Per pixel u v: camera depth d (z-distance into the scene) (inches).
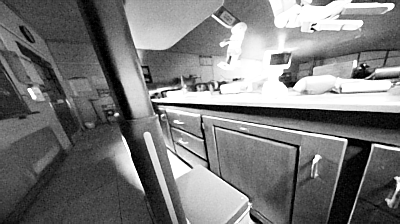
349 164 12.13
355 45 274.47
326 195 13.81
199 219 20.95
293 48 241.41
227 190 26.18
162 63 176.12
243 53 238.15
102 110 144.31
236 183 26.06
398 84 17.55
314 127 13.18
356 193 11.91
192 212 22.28
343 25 14.06
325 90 15.62
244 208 23.10
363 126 10.53
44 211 34.50
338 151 11.89
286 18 18.97
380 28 179.92
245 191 24.56
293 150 15.17
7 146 37.75
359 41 242.65
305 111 13.37
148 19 14.81
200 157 36.88
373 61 355.41
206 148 32.99
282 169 16.94
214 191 26.29
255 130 18.45
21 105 49.04
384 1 109.68
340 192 13.37
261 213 22.90
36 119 56.68
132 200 34.98
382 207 10.76
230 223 20.78
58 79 108.52
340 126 11.62
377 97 10.98
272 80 24.50
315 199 14.84
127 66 11.37
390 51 330.75
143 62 161.64
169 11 13.76
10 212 31.62
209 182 28.95
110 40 10.37
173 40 21.57
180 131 41.91
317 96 15.16
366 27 169.62
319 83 15.18
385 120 9.58
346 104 10.45
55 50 116.37
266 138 17.65
